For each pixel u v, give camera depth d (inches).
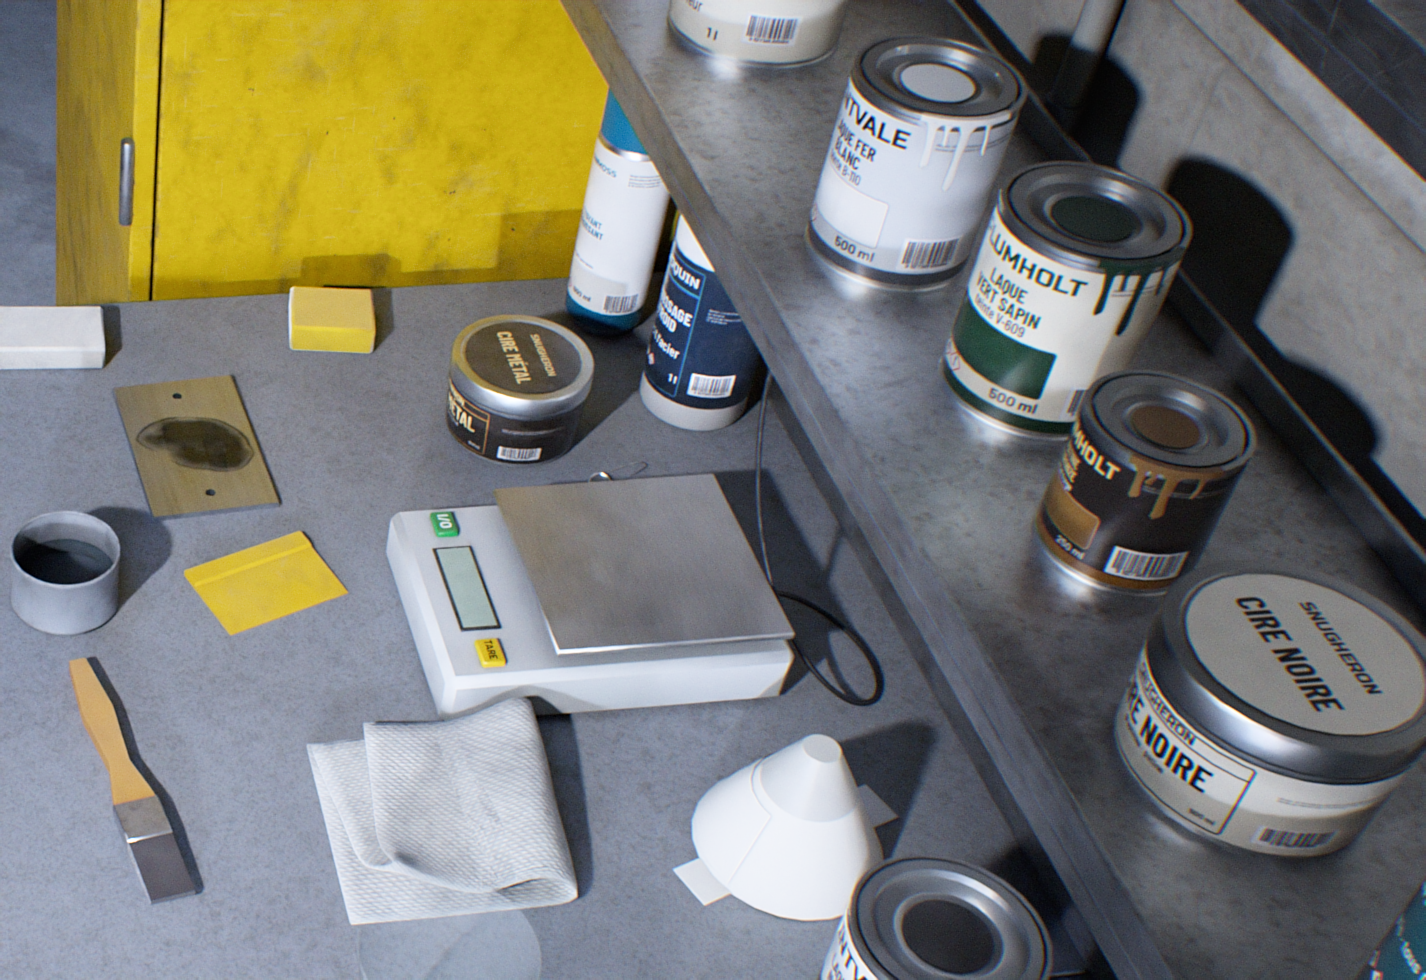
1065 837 34.40
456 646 57.31
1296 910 33.64
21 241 136.13
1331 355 42.94
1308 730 32.71
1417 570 38.97
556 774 56.38
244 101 68.09
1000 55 54.55
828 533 63.83
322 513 63.84
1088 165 41.71
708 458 66.28
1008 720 35.92
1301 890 33.94
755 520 64.18
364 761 55.98
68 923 52.30
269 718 57.58
